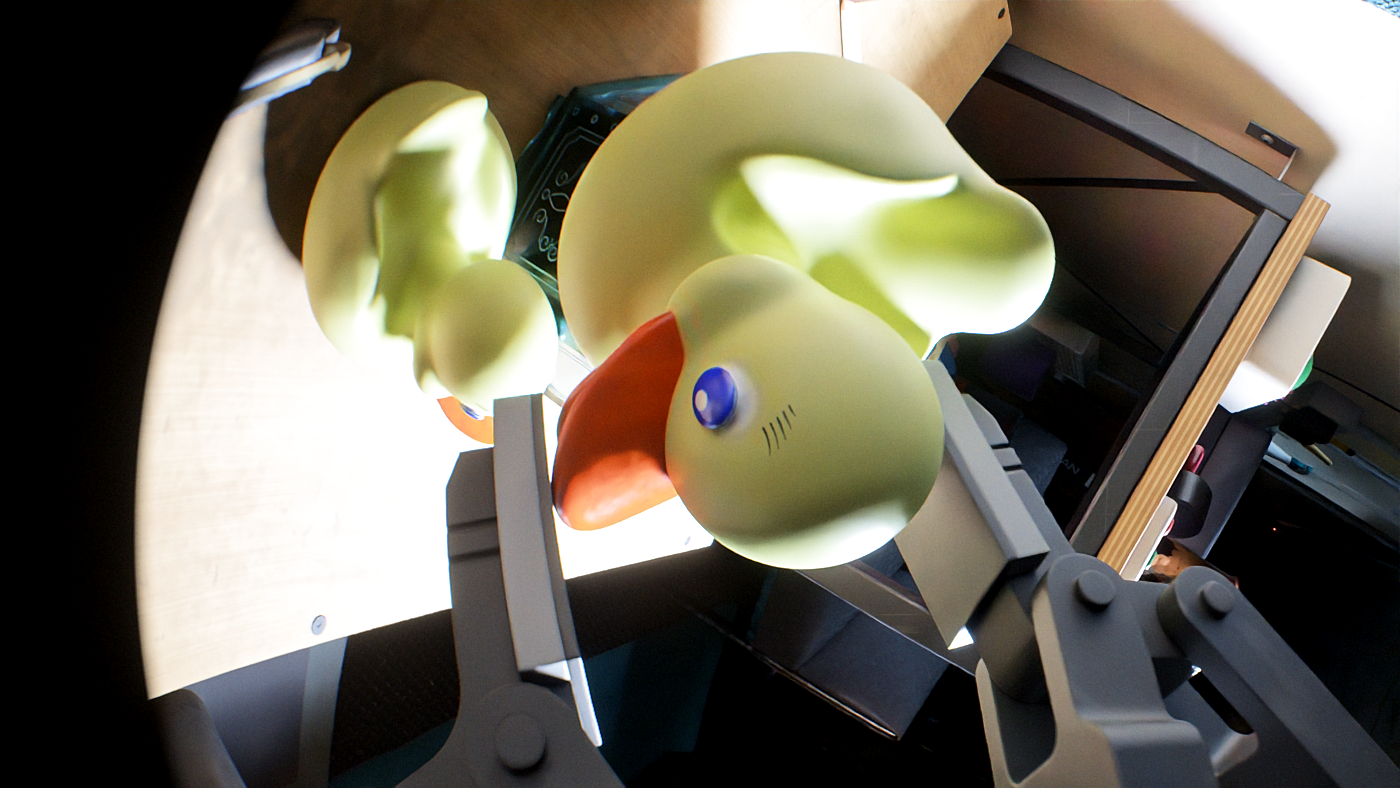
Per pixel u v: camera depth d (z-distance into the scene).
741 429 0.068
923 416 0.080
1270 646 0.102
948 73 0.388
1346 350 0.895
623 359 0.066
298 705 0.293
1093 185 0.674
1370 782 0.095
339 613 0.136
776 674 2.555
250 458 0.081
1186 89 0.496
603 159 0.076
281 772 0.267
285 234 0.070
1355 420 1.102
